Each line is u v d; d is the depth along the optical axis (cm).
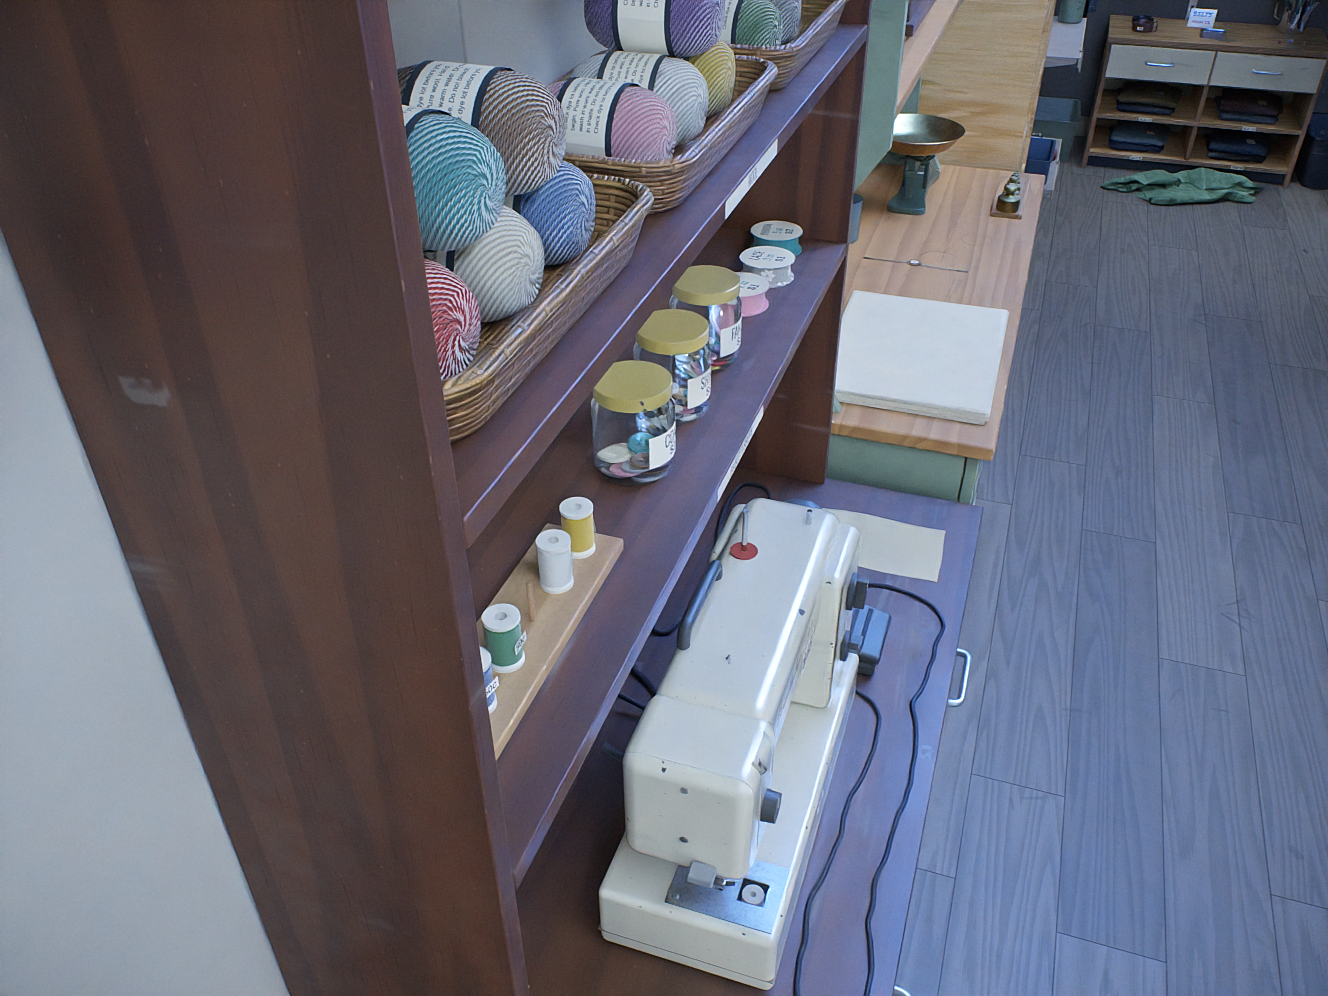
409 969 74.7
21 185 46.1
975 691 239.6
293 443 49.4
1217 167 487.6
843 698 120.2
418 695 57.0
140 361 49.7
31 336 51.1
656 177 78.2
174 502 54.7
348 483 49.7
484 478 54.1
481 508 52.9
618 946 105.9
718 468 102.5
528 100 61.0
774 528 112.0
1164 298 395.2
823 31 115.2
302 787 66.0
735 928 97.8
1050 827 210.6
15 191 46.4
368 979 77.7
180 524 55.5
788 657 97.9
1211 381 347.1
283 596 56.0
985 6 240.5
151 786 64.9
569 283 61.5
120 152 43.4
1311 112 463.9
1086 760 223.8
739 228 149.0
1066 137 504.3
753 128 98.1
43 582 54.4
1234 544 280.3
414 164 54.2
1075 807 214.3
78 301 48.9
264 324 46.0
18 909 56.9
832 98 135.3
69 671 57.1
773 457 168.2
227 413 49.8
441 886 67.1
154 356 49.3
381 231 41.4
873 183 249.7
